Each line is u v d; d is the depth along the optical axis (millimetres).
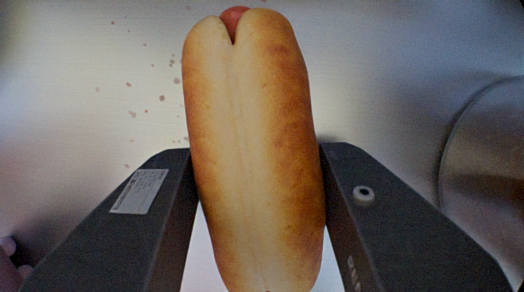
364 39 111
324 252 127
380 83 113
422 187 119
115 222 70
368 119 116
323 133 118
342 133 118
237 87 80
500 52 107
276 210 83
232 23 93
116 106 121
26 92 123
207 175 85
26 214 134
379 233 64
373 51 112
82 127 124
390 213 70
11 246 130
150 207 75
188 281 133
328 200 93
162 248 66
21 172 130
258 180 81
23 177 130
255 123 80
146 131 122
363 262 62
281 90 80
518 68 108
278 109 79
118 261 60
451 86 112
